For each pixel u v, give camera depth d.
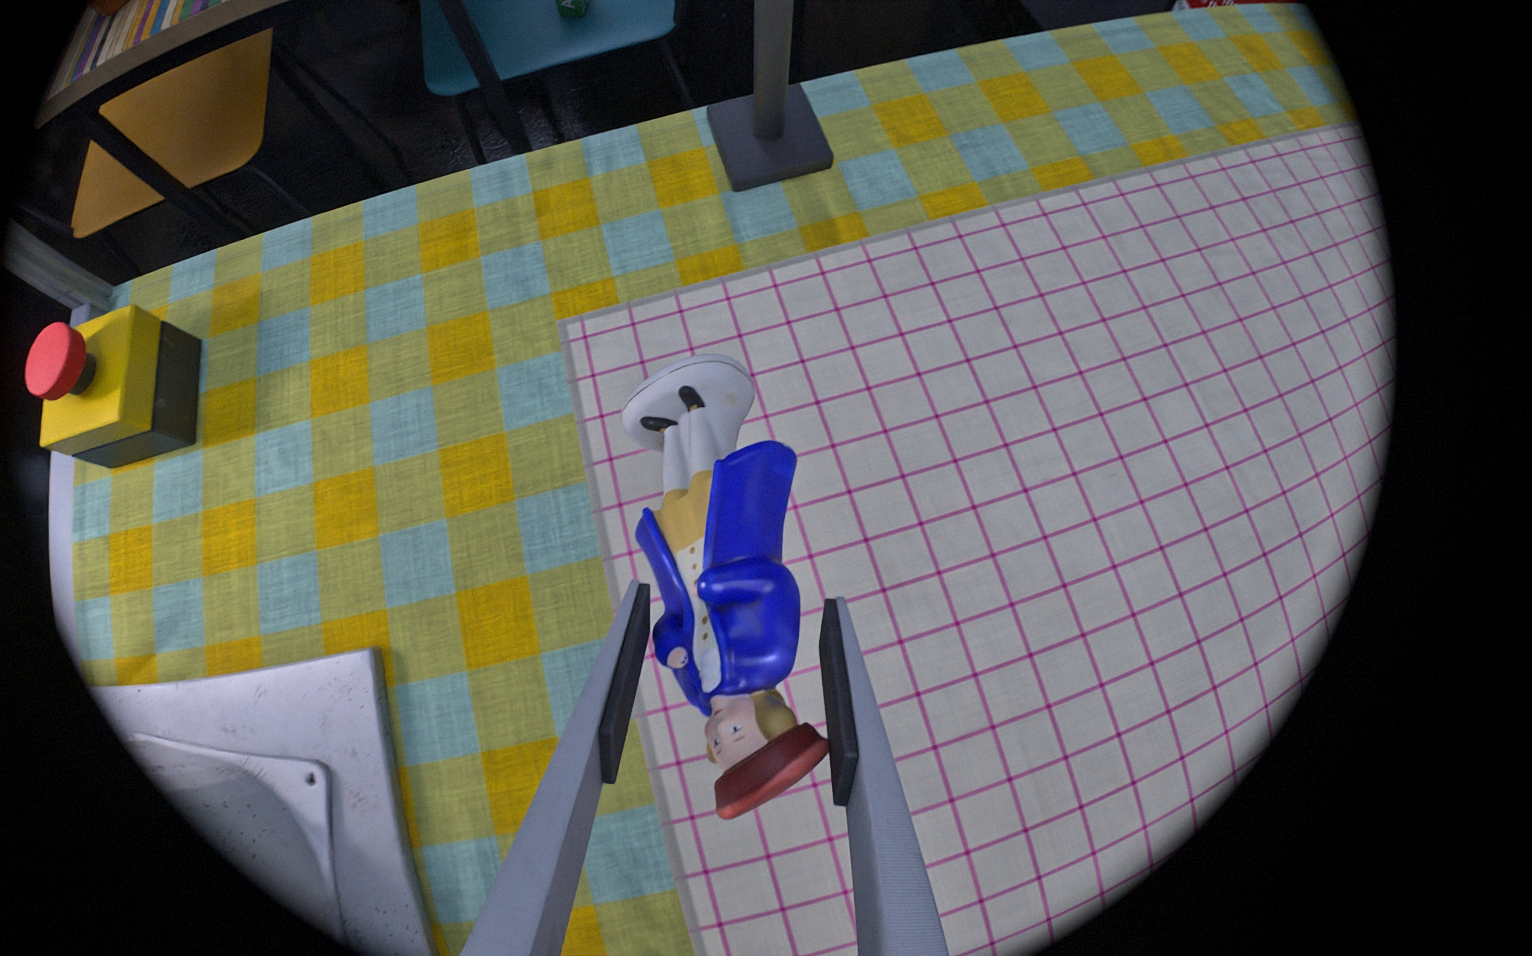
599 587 0.272
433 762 0.248
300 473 0.303
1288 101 0.348
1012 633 0.250
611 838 0.232
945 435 0.285
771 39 0.278
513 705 0.255
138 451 0.300
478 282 0.338
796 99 0.355
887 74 0.373
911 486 0.278
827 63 1.415
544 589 0.273
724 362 0.138
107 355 0.278
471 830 0.236
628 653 0.093
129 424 0.271
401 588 0.278
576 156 0.366
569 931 0.218
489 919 0.053
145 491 0.305
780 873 0.222
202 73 0.947
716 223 0.341
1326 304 0.293
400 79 1.512
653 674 0.256
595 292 0.330
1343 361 0.279
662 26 0.878
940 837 0.222
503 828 0.236
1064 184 0.334
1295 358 0.283
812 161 0.338
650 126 0.371
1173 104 0.351
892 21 1.456
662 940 0.215
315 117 1.306
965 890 0.213
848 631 0.098
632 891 0.224
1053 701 0.238
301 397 0.320
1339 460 0.261
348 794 0.235
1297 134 0.337
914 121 0.358
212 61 0.956
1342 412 0.269
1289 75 0.357
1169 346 0.292
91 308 0.339
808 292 0.319
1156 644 0.242
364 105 1.489
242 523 0.295
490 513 0.289
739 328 0.314
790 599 0.101
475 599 0.274
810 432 0.291
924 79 0.370
